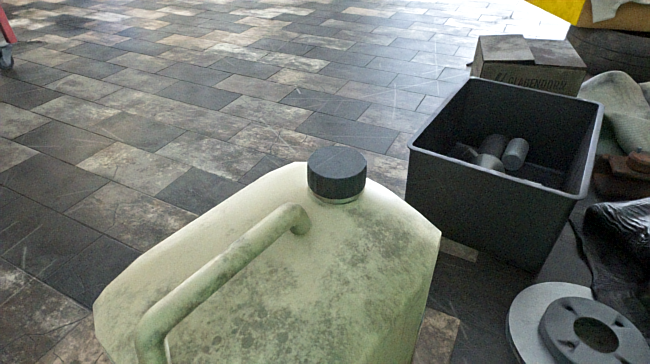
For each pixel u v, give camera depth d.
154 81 1.554
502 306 0.719
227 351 0.300
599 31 1.470
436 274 0.779
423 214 0.853
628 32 1.779
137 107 1.375
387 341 0.340
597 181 0.984
